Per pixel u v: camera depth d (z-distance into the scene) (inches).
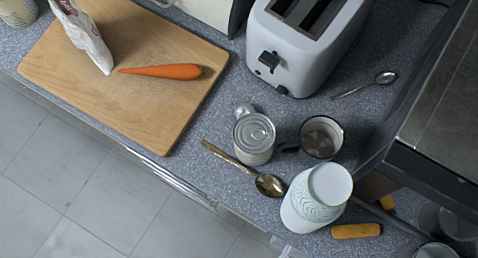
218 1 35.17
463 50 24.19
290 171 34.90
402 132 23.01
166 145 34.78
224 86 36.94
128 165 71.86
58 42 37.38
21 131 73.77
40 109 74.76
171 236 68.69
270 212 34.08
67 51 37.14
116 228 69.19
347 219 33.82
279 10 32.60
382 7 38.64
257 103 36.48
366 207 32.76
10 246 68.76
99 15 38.00
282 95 35.39
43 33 38.61
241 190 34.58
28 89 75.78
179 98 35.81
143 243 68.49
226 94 36.75
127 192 70.68
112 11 38.08
